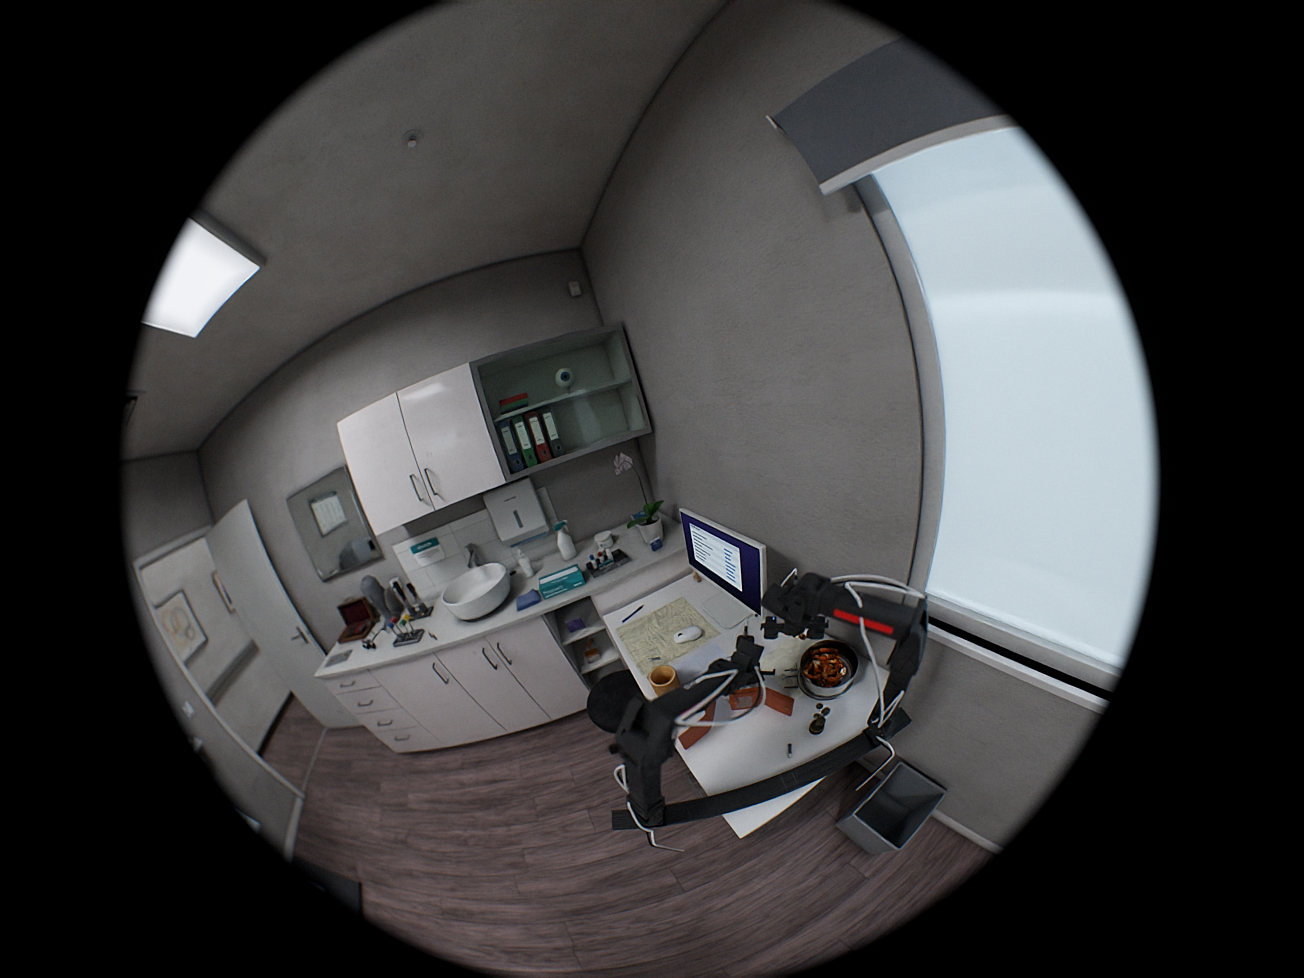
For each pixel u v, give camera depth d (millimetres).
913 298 313
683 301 928
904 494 466
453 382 1154
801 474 755
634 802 360
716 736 603
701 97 323
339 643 1031
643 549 1522
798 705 603
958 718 273
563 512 1778
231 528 631
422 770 905
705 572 1167
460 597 1365
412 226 713
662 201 739
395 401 1052
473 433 1229
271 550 934
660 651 1004
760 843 466
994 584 280
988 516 299
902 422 428
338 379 1098
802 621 501
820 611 452
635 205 870
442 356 1364
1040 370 131
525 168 686
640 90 377
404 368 1281
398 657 949
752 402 839
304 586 1084
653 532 1512
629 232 1003
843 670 599
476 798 798
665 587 1404
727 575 1004
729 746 559
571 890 328
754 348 741
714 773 490
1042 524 170
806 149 247
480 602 1164
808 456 709
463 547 1561
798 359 622
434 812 624
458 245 1028
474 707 1136
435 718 1048
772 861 359
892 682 331
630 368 1464
